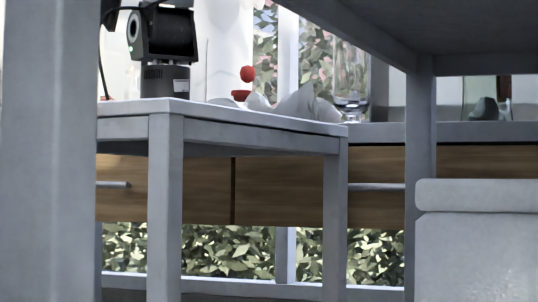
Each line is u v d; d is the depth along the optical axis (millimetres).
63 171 412
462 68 1161
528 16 907
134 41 1137
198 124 931
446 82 1826
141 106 904
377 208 1300
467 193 802
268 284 2098
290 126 1097
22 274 412
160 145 890
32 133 412
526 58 1130
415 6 873
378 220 1299
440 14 909
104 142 1249
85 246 428
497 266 789
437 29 993
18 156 415
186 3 1141
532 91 1760
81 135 425
